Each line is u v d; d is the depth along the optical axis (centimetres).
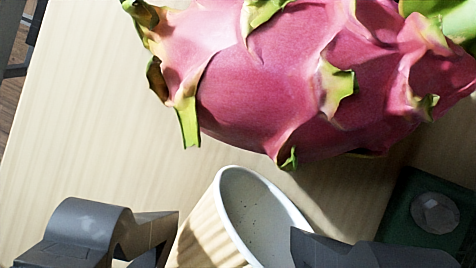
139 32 16.4
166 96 14.7
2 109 119.3
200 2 13.0
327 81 9.4
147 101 19.2
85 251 8.2
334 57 9.5
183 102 11.6
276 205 16.7
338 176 16.2
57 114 21.0
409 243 14.0
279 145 10.7
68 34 20.9
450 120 14.9
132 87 19.5
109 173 19.9
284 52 10.1
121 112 19.7
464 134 14.7
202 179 18.2
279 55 10.1
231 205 17.3
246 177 16.8
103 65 20.1
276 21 10.5
